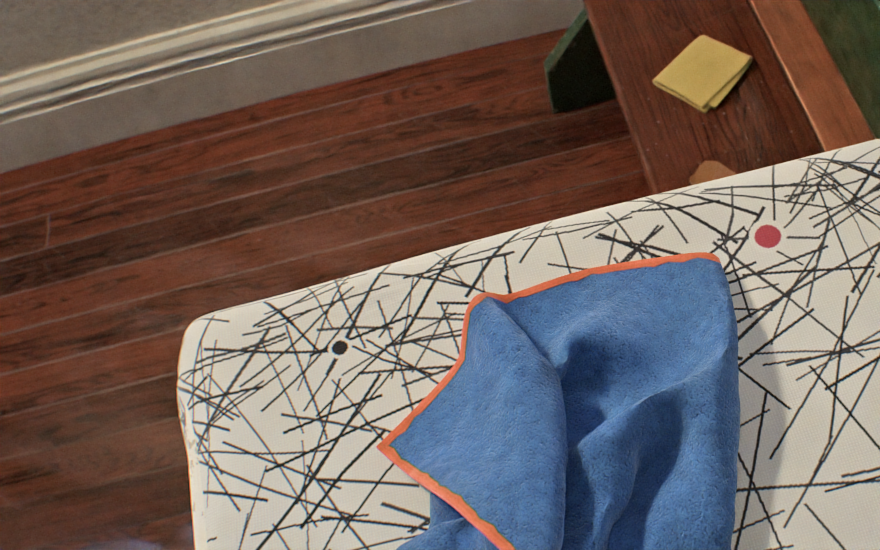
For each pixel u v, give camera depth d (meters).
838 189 0.544
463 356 0.485
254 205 1.513
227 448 0.460
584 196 1.517
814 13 1.300
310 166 1.554
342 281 0.515
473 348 0.480
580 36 1.501
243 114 1.618
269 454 0.461
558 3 1.673
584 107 1.615
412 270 0.518
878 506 0.447
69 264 1.452
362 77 1.659
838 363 0.488
